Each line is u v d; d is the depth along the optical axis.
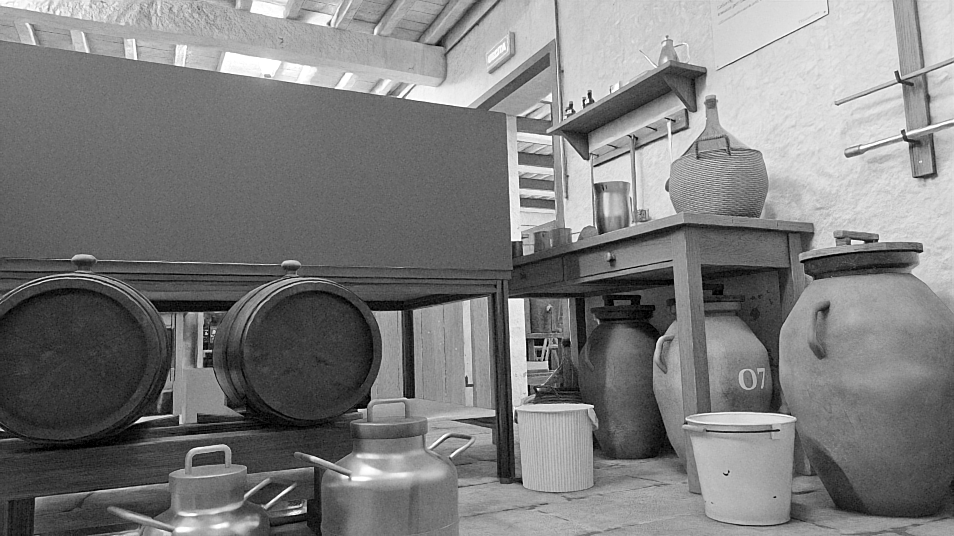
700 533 1.583
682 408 2.213
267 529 1.071
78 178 1.761
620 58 3.259
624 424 2.575
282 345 1.347
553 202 16.341
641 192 3.099
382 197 2.135
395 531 1.057
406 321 3.129
